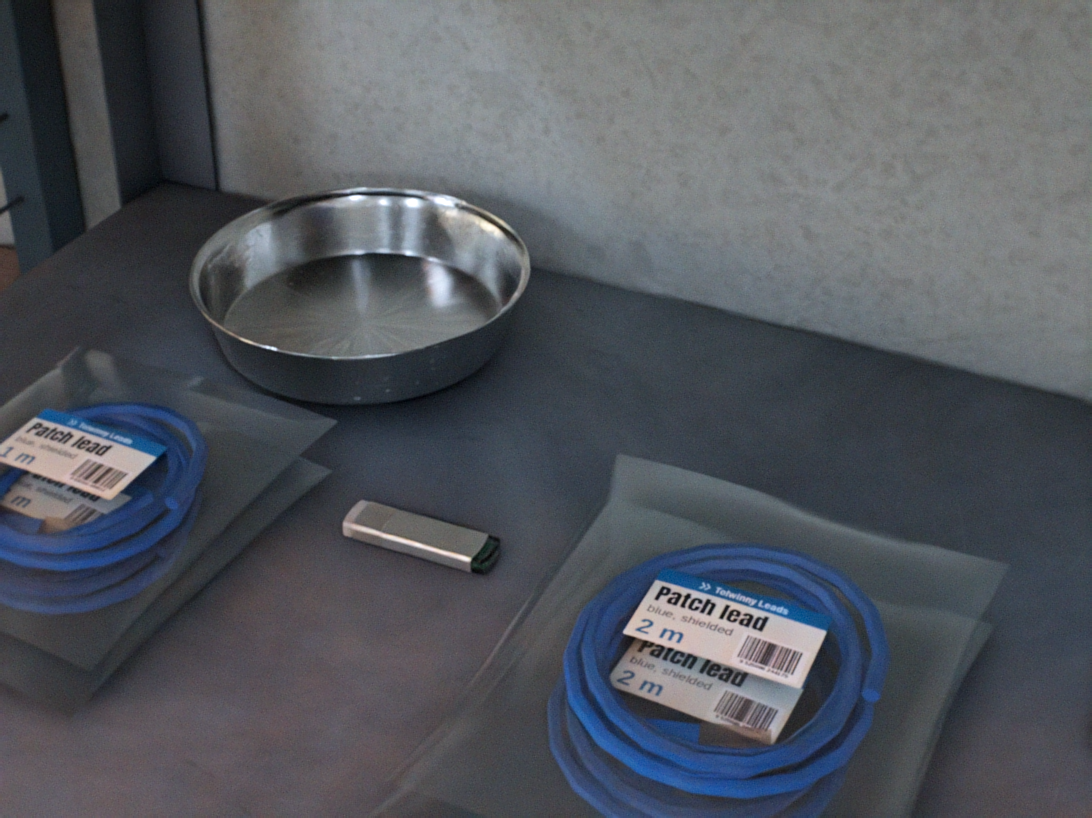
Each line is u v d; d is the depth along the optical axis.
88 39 0.833
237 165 0.834
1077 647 0.554
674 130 0.711
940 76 0.644
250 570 0.584
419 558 0.591
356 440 0.652
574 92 0.723
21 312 0.733
